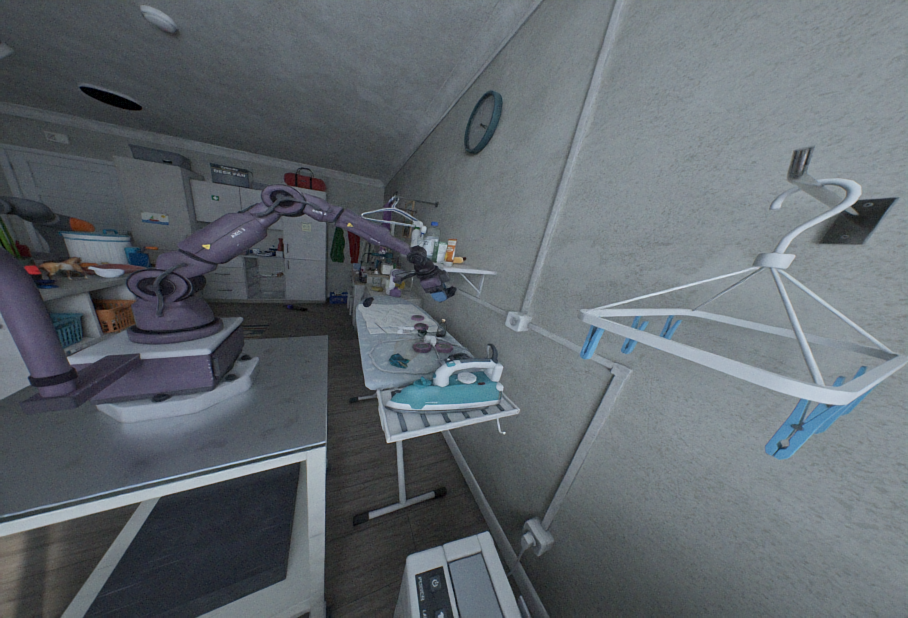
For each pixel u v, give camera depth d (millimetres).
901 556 272
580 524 627
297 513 803
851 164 306
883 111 288
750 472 373
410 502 1018
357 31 1100
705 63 434
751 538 370
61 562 752
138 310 430
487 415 587
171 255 434
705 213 428
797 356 337
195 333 472
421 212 2010
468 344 1204
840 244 308
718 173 414
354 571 805
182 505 723
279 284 3900
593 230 619
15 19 1260
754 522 368
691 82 451
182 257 439
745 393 380
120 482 335
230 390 516
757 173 375
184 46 1320
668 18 486
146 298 432
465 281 1254
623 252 551
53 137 2562
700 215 434
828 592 311
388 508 985
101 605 524
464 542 587
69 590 699
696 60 445
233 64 1425
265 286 3795
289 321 2928
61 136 2578
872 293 291
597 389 597
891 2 286
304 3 993
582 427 630
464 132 1318
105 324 1322
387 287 2060
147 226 2742
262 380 591
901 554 272
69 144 2631
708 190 425
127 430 416
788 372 344
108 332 1344
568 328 678
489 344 674
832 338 314
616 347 559
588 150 639
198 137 2764
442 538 923
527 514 801
